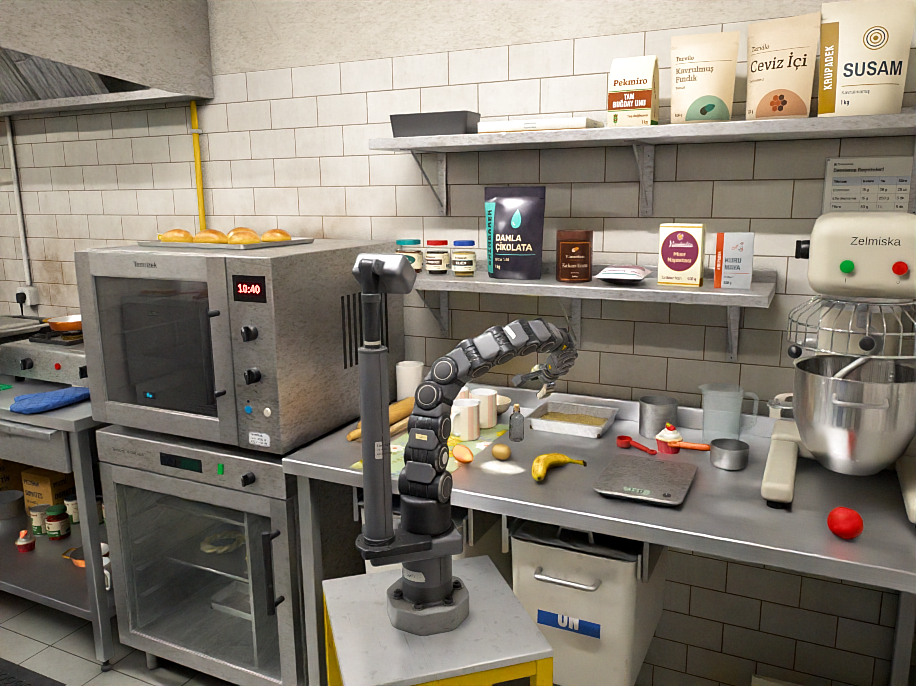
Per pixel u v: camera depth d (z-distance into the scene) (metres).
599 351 2.226
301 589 2.097
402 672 1.300
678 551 2.235
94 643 2.651
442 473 1.402
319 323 2.077
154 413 2.161
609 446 1.988
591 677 1.699
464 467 1.847
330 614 1.481
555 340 1.485
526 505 1.634
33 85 2.889
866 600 2.026
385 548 1.349
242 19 2.566
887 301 1.474
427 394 1.408
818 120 1.627
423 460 1.397
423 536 1.393
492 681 1.337
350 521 2.300
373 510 1.344
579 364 2.262
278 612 2.096
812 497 1.646
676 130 1.759
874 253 1.427
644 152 2.056
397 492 1.781
